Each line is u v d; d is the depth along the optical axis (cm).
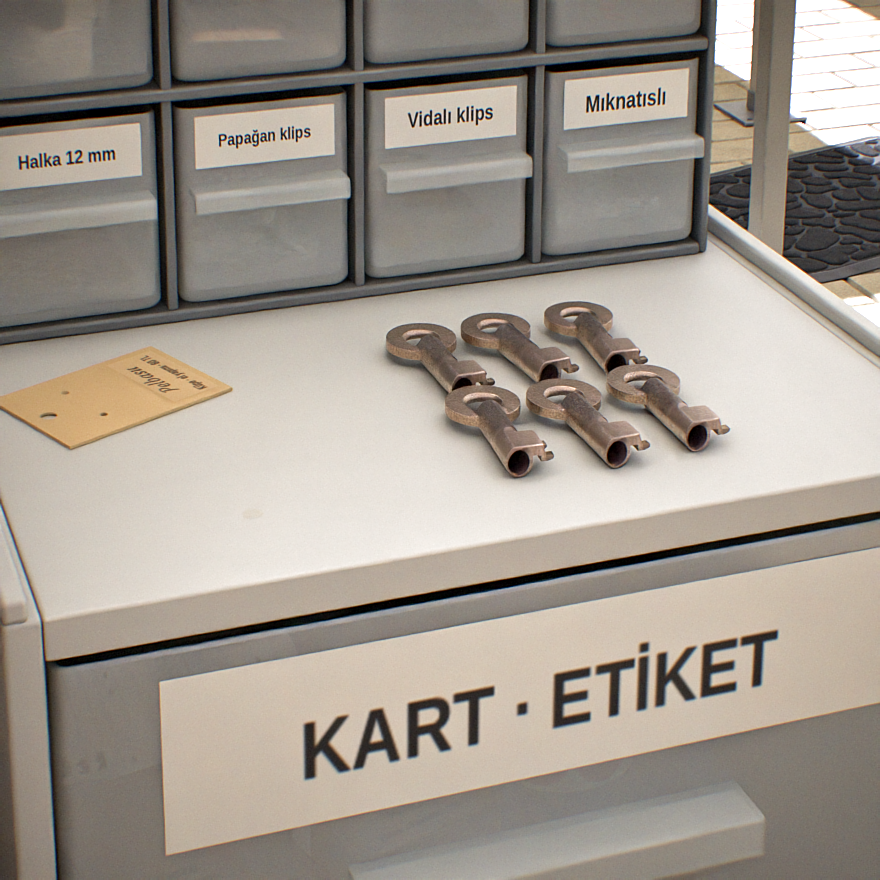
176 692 63.4
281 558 64.5
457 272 85.3
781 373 77.5
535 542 66.2
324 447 71.6
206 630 63.1
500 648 67.0
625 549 67.5
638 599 68.3
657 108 86.1
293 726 65.2
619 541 67.3
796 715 71.9
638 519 67.3
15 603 60.8
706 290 85.0
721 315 82.6
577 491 68.8
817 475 69.9
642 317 82.3
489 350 79.3
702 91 87.0
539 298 84.1
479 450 71.5
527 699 67.9
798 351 79.4
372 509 67.5
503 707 67.7
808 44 408.6
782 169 228.2
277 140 80.8
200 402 74.8
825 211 319.2
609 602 67.9
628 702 69.3
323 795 66.3
